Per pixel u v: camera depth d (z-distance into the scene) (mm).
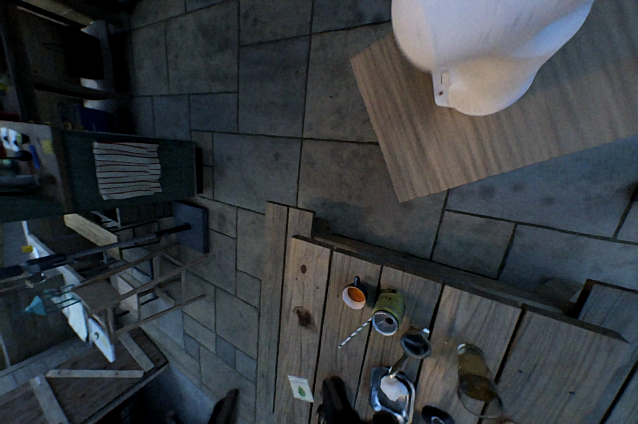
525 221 992
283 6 1364
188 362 2813
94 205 1381
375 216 1318
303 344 768
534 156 421
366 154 1280
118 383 2696
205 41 1721
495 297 487
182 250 2414
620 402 625
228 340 2293
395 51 501
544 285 895
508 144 436
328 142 1380
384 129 541
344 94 1281
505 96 378
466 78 353
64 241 3065
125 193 1445
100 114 2317
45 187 1376
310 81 1366
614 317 602
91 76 2211
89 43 2138
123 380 2735
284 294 1183
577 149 393
